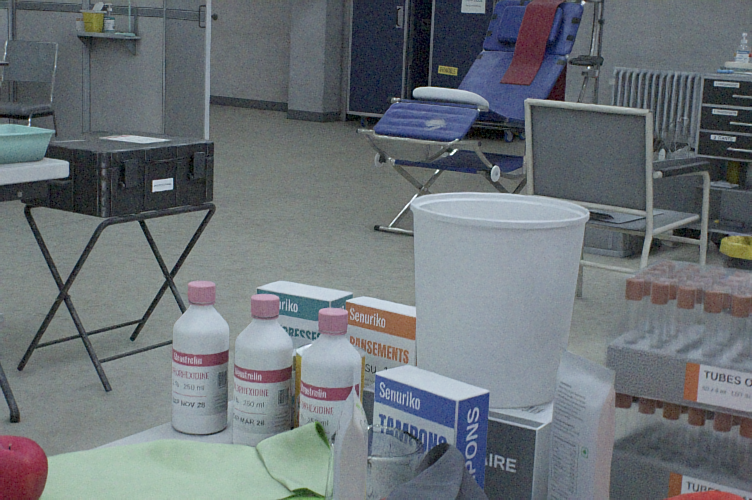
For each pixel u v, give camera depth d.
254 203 7.650
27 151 3.521
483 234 1.227
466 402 1.141
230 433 1.421
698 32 11.127
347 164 9.646
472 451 1.159
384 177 9.020
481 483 1.176
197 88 7.541
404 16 11.901
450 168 6.608
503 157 7.192
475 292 1.244
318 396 1.295
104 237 6.404
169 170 4.003
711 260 6.480
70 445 3.472
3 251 5.964
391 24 11.997
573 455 1.084
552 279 1.252
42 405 3.794
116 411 3.769
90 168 3.801
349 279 5.682
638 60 11.474
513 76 7.221
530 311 1.249
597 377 1.069
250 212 7.326
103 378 3.921
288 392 1.364
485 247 1.230
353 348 1.313
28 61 8.546
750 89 6.356
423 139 6.404
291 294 1.511
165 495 1.217
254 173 8.942
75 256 5.921
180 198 4.056
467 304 1.250
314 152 10.309
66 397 3.878
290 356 1.360
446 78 11.770
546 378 1.284
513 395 1.269
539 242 1.232
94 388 3.977
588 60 6.762
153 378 4.105
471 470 1.163
